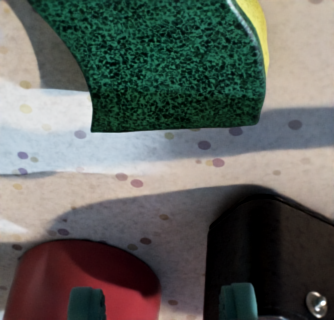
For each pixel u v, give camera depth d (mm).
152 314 390
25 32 297
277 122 317
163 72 271
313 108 309
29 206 376
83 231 386
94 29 260
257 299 304
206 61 265
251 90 272
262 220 329
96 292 258
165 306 428
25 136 340
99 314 249
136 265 392
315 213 356
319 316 310
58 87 316
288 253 322
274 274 311
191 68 268
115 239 388
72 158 347
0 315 459
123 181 355
